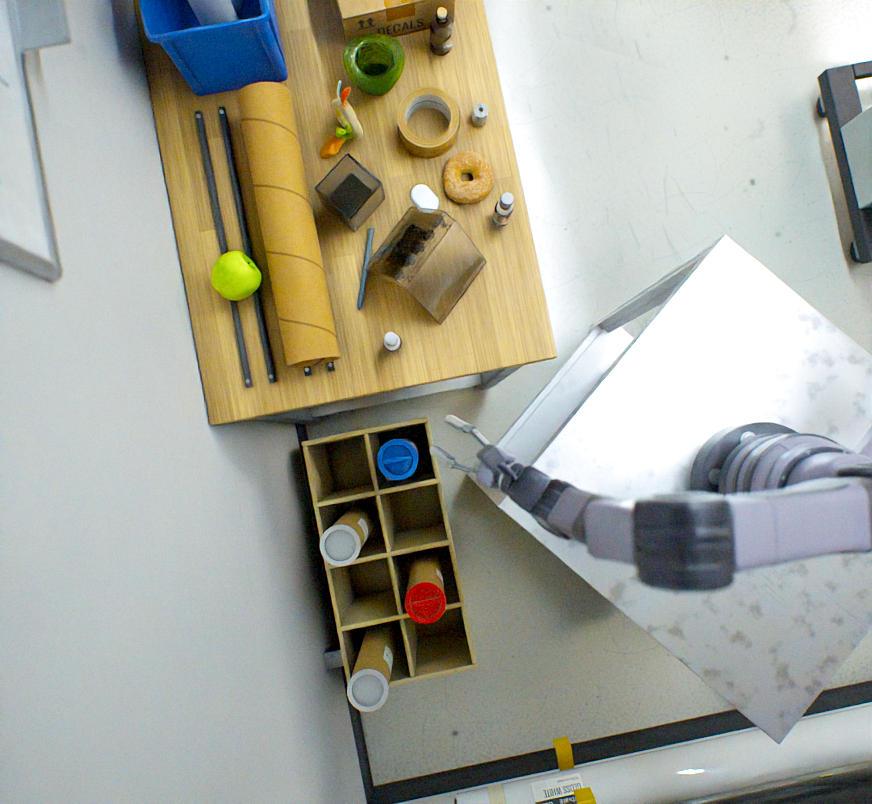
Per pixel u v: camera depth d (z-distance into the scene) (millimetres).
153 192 1153
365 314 1215
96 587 722
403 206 1227
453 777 2018
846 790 1334
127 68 1146
